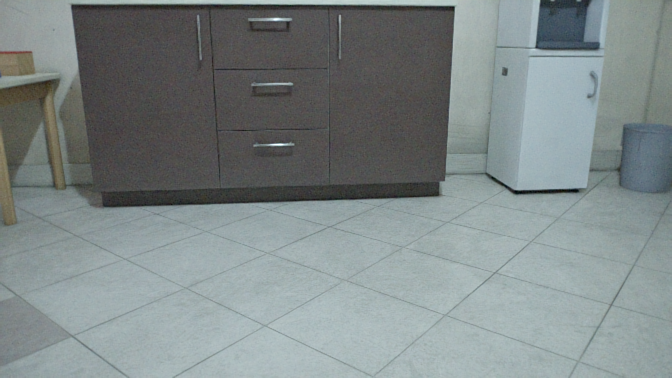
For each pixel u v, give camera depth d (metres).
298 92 1.920
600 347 1.092
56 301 1.287
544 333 1.147
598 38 2.039
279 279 1.411
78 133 2.281
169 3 1.770
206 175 1.967
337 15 1.860
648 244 1.649
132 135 1.896
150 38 1.812
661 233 1.743
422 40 1.917
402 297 1.311
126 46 1.810
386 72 1.935
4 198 1.794
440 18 1.903
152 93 1.863
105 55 1.811
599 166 2.594
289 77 1.901
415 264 1.505
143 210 1.986
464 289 1.353
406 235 1.730
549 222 1.852
